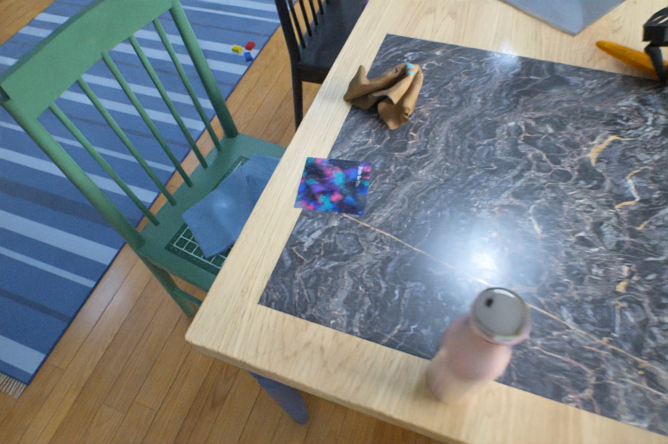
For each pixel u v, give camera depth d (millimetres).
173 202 1005
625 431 443
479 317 307
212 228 953
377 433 1132
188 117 1837
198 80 1971
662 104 703
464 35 833
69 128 751
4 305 1388
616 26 827
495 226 590
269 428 1152
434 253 572
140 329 1327
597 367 480
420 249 577
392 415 466
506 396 470
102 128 1830
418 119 711
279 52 2063
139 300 1382
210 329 531
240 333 526
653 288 528
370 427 1141
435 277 553
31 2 2474
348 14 1411
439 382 426
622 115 693
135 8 786
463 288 543
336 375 493
